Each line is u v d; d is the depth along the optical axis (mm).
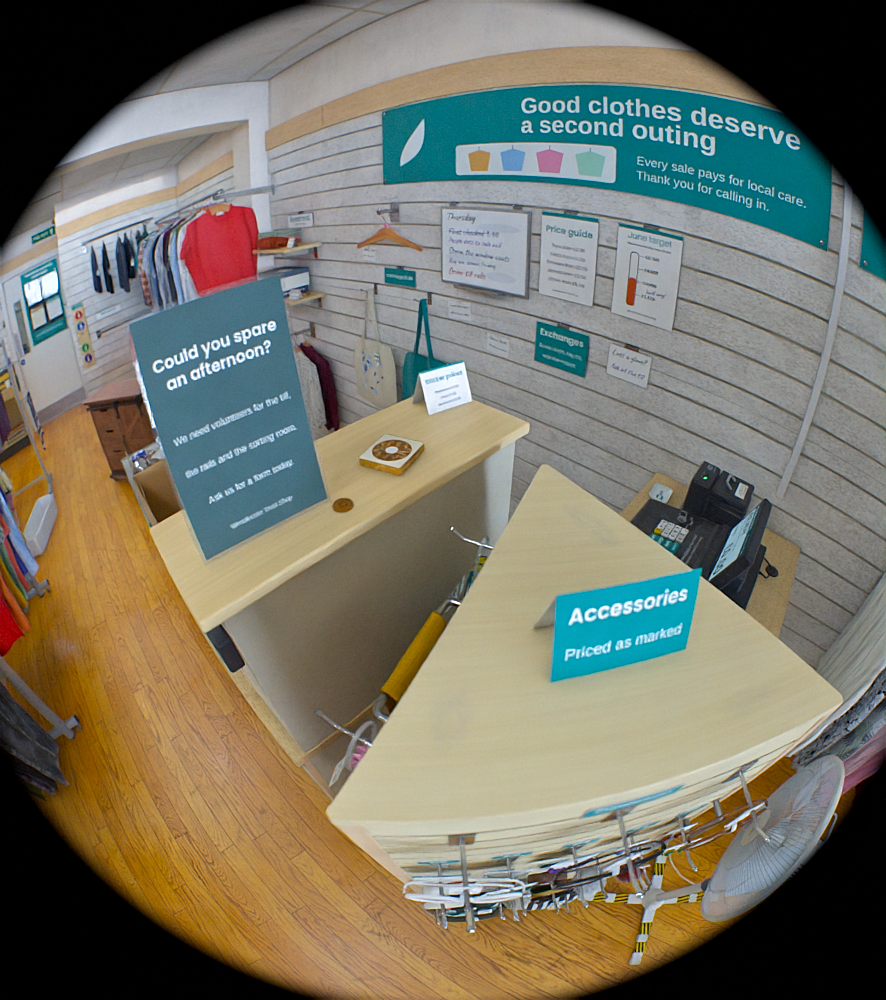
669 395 1300
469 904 291
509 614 452
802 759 859
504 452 789
